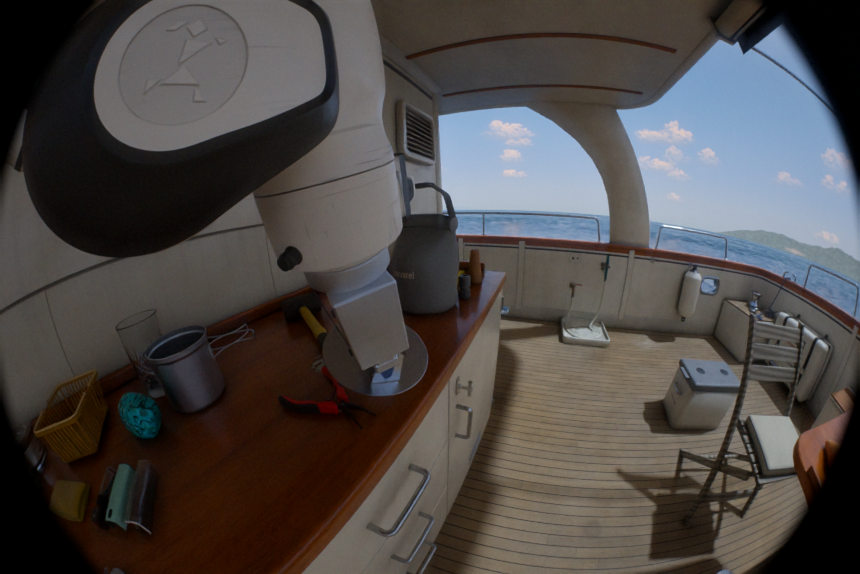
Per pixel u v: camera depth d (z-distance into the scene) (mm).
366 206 118
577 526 576
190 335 308
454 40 861
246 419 260
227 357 405
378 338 176
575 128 1568
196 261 434
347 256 125
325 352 291
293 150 66
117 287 245
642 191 1602
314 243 115
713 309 1535
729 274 1354
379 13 620
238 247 542
